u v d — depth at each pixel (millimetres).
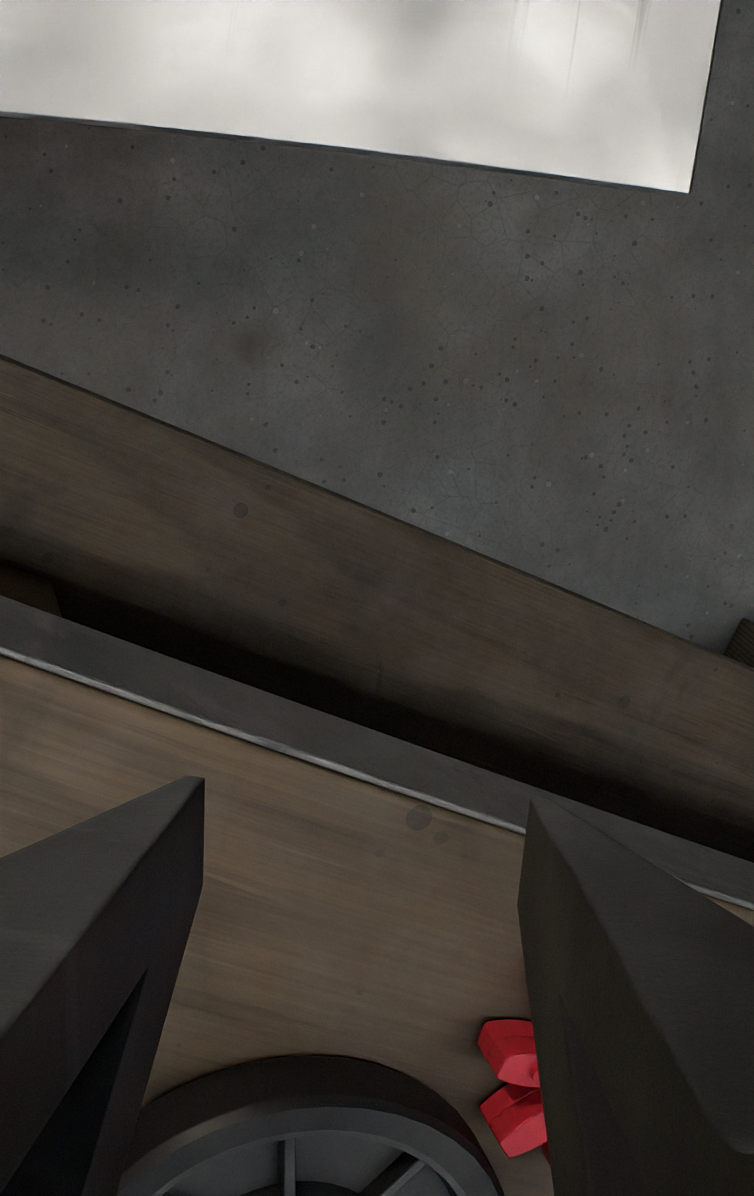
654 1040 90
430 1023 457
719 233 1386
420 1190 457
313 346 1321
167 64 408
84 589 1082
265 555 1109
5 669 389
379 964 445
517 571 1170
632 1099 94
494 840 442
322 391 1335
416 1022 455
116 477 1063
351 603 1138
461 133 435
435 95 429
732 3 1321
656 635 1215
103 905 102
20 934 96
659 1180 87
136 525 1077
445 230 1319
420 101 429
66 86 403
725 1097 81
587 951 107
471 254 1332
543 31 431
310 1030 447
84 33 400
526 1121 453
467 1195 452
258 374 1316
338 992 445
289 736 425
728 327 1417
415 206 1306
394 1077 451
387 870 436
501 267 1343
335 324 1320
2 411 1028
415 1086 453
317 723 447
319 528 1114
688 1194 81
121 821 118
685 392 1426
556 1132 114
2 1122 84
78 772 402
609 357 1395
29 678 391
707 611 1505
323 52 418
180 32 406
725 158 1365
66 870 107
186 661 1118
